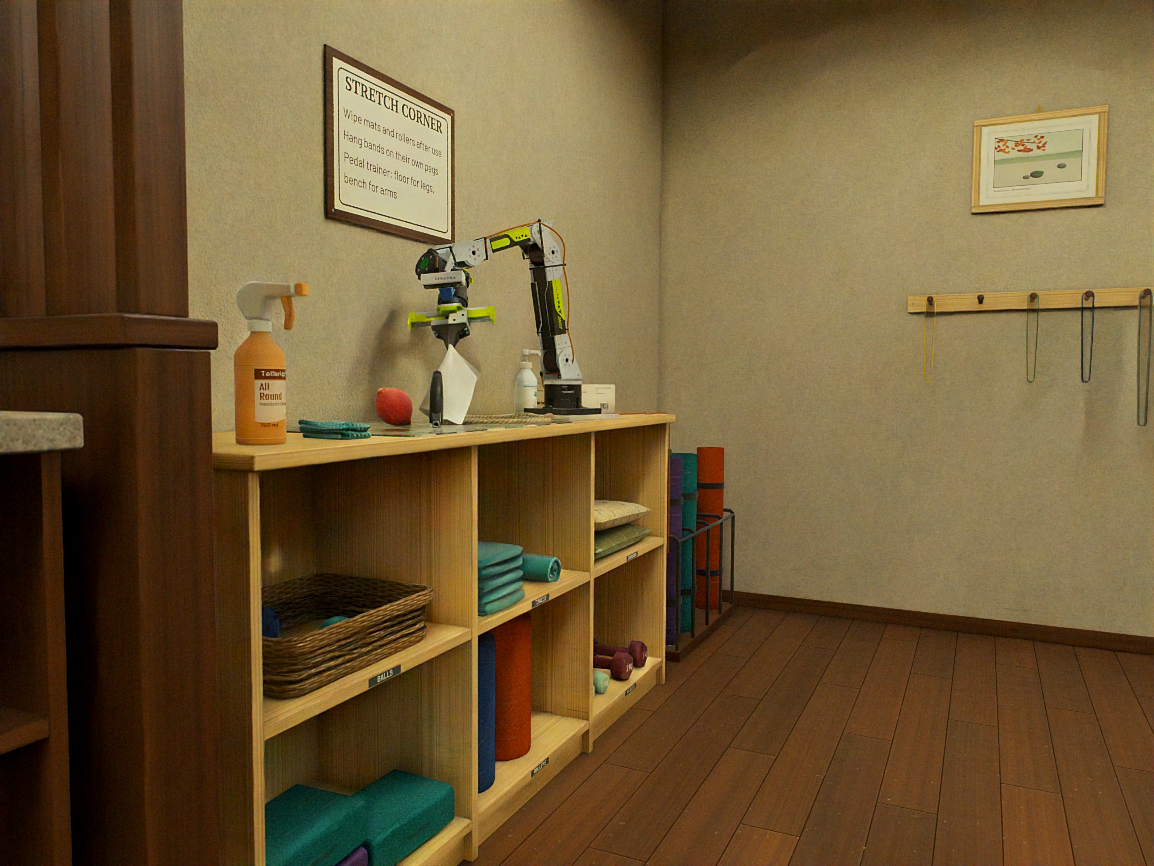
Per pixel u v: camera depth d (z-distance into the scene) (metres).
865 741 2.138
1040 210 2.915
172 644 0.829
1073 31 2.848
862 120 3.145
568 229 2.727
